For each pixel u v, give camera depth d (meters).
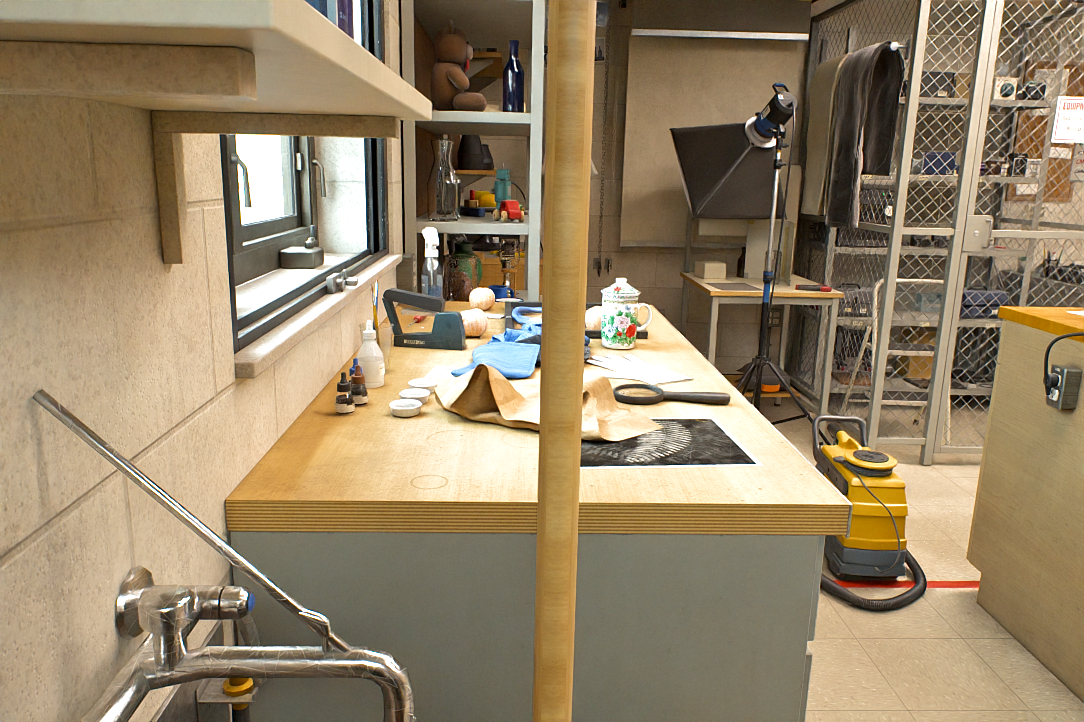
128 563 0.655
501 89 4.345
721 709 0.949
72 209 0.565
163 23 0.259
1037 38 4.373
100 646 0.612
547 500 0.417
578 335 0.398
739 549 0.903
